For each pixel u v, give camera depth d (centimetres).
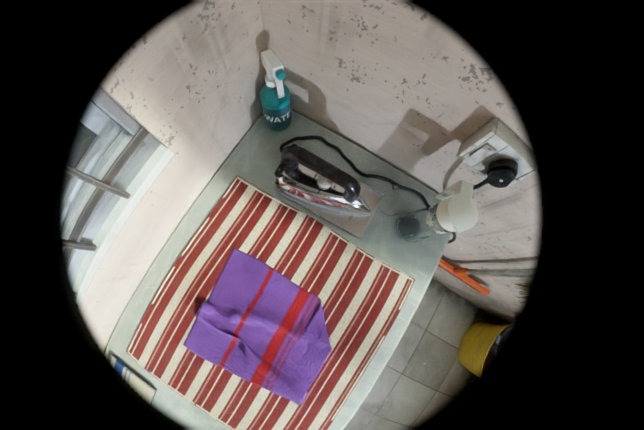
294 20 32.6
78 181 30.0
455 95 29.1
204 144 43.5
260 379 42.5
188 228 49.8
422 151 44.0
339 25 29.7
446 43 23.1
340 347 44.2
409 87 32.9
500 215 44.7
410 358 115.8
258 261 47.7
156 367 42.4
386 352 44.6
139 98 25.3
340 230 50.2
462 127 33.1
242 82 42.5
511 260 56.3
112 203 32.5
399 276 47.5
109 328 43.0
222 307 45.4
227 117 45.1
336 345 44.3
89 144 29.4
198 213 50.5
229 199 50.6
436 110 33.6
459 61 24.2
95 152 30.7
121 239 35.7
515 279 63.4
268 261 47.8
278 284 46.8
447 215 32.6
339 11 27.4
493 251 59.1
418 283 47.8
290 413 41.1
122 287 42.0
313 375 42.9
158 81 26.3
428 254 49.2
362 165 53.6
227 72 37.1
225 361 43.2
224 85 38.5
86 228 29.5
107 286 37.3
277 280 46.9
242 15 31.2
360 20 27.2
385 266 47.9
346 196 43.1
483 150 30.1
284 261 47.9
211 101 38.1
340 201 45.3
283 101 45.4
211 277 46.9
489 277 75.9
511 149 26.6
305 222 49.7
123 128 34.7
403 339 118.0
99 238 32.1
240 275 47.1
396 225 50.6
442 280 116.9
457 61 24.4
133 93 24.1
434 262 48.8
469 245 65.5
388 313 45.8
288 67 44.0
